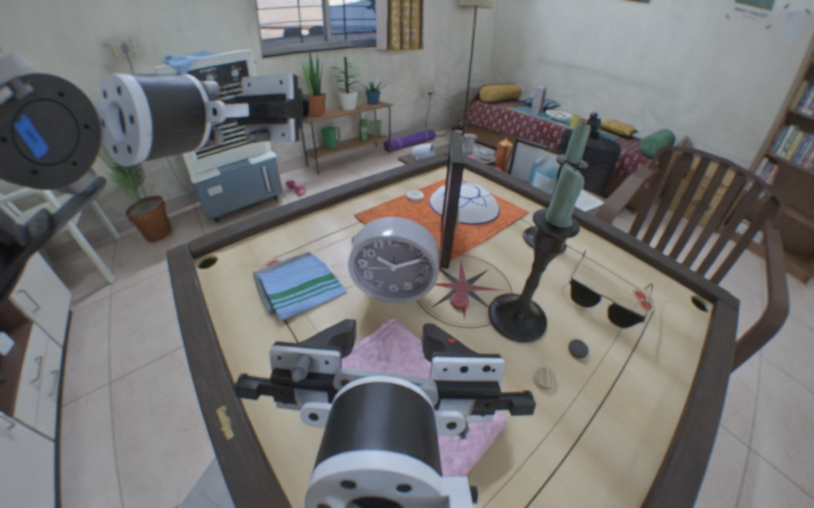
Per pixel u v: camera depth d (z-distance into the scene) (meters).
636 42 1.939
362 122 2.441
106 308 1.267
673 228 0.904
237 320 0.442
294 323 0.441
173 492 0.717
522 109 2.535
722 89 1.587
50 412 0.738
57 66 1.106
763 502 0.574
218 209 1.749
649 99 2.067
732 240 1.740
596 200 1.235
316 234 0.614
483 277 0.518
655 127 2.123
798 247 1.465
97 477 0.702
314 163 2.536
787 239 1.523
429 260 0.408
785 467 0.630
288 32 1.919
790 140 1.224
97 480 0.695
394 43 2.193
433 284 0.436
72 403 0.878
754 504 0.579
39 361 0.771
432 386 0.149
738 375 0.951
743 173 0.682
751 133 1.536
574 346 0.395
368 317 0.452
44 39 0.997
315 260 0.546
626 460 0.277
